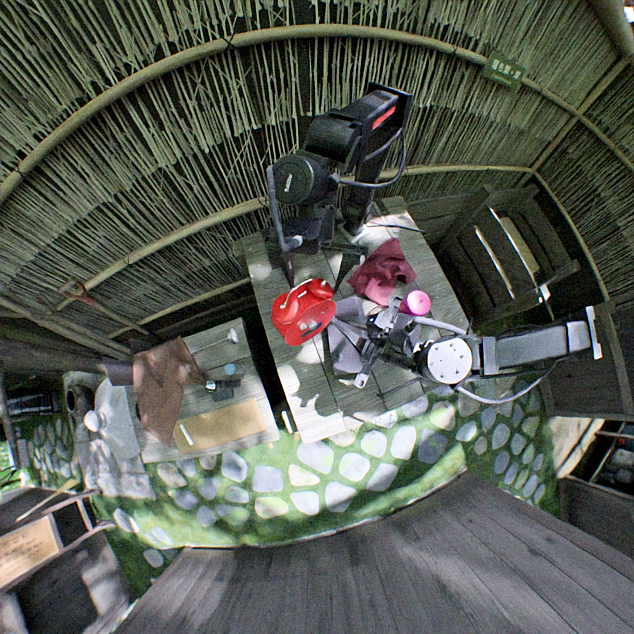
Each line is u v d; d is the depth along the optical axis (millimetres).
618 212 425
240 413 609
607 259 582
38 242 339
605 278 626
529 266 1076
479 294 1197
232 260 1012
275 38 232
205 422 595
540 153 763
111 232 535
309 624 296
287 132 523
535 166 863
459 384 272
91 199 385
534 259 1096
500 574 255
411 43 268
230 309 1411
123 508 931
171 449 561
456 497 888
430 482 1116
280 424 1273
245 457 1197
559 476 941
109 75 156
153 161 415
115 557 680
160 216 608
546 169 807
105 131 258
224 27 184
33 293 461
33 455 880
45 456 926
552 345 214
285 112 448
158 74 209
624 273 482
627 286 474
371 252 688
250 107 410
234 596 449
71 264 515
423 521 820
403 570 505
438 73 369
